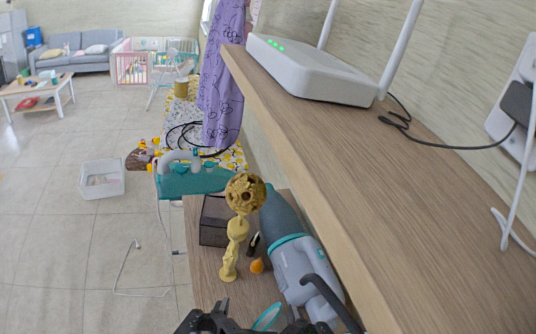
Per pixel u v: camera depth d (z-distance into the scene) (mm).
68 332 757
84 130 2064
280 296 397
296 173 126
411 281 75
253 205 247
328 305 294
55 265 1003
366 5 326
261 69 248
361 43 356
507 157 159
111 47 2906
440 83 231
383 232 94
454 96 216
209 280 391
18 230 1027
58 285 924
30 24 2378
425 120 261
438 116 241
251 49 284
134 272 1192
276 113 162
